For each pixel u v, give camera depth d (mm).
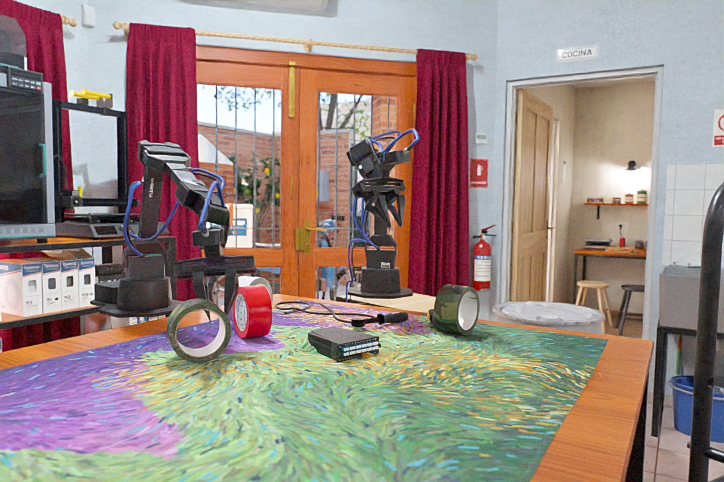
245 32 3293
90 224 2414
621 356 1053
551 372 943
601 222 5972
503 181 3755
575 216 6105
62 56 2848
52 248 2177
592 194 6003
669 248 3245
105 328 2429
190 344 1092
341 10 3428
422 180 3522
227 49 3261
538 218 4349
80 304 2338
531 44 3592
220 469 586
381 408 766
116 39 3120
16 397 787
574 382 891
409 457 620
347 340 1007
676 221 3219
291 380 881
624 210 5849
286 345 1095
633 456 1172
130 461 601
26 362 959
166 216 3149
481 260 3647
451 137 3542
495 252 3791
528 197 4082
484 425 713
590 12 3401
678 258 3224
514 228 3868
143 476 569
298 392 826
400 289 1772
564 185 5747
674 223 3224
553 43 3522
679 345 3198
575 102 6040
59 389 822
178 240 3154
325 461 607
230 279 1021
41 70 2773
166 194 3147
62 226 2500
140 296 1372
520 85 3701
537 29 3568
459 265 3649
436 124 3490
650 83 5660
